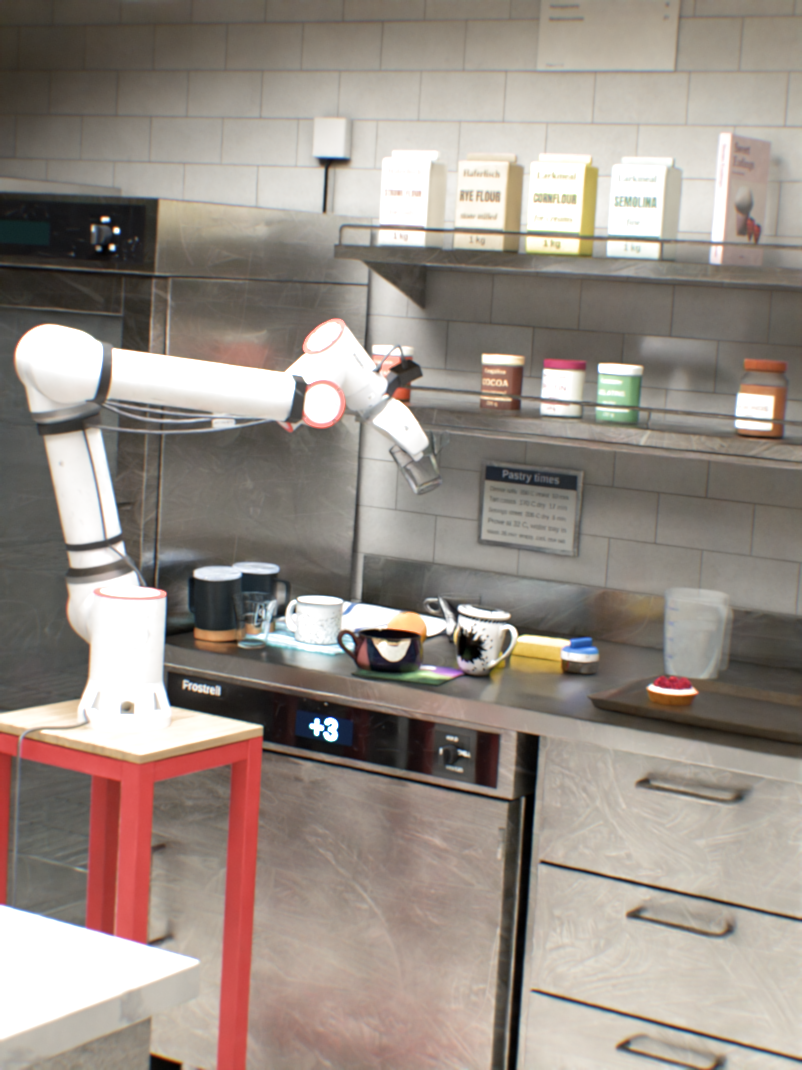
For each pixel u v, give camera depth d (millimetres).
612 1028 3521
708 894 3409
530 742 3597
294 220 4224
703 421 4116
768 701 3694
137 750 3286
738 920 3385
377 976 3732
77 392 3369
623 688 3673
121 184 4839
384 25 4436
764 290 4030
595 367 4232
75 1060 2125
